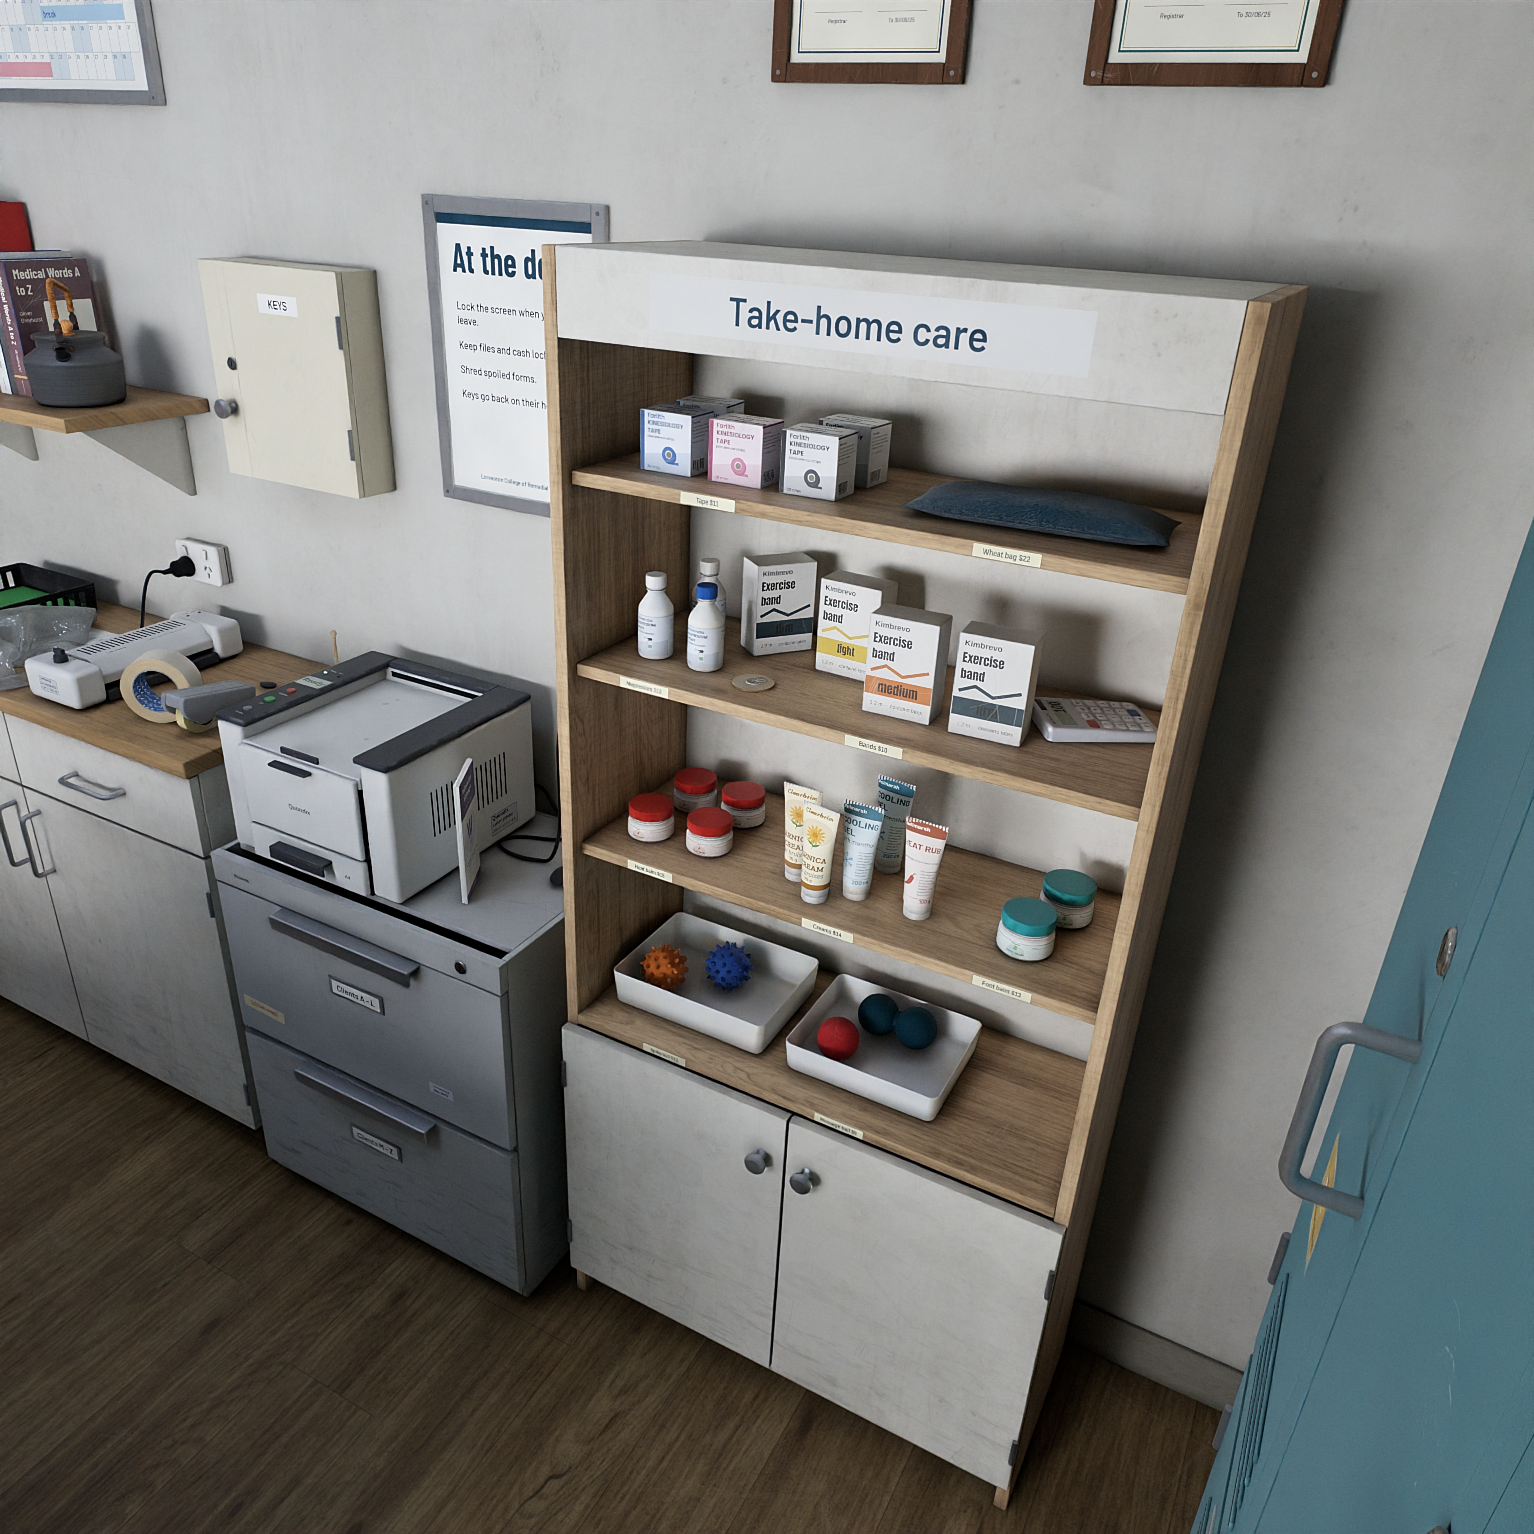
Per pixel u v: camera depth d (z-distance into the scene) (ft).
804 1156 5.541
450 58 5.643
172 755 6.432
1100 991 4.771
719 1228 6.036
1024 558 4.091
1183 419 4.572
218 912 6.857
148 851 6.921
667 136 5.271
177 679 6.681
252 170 6.475
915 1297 5.537
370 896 6.263
